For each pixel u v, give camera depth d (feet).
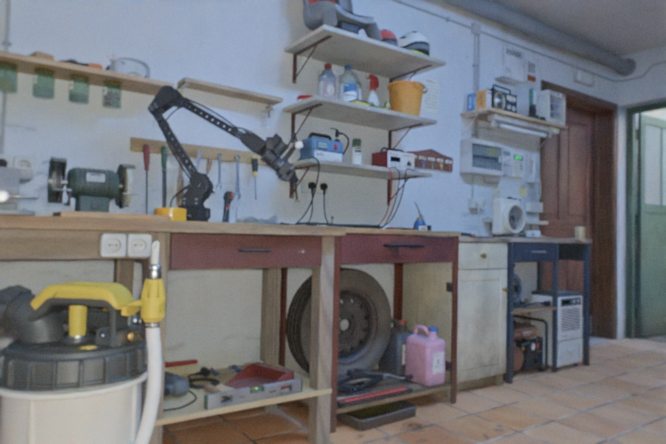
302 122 8.900
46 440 2.985
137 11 7.354
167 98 6.766
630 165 15.047
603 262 14.928
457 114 11.138
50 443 2.987
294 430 7.310
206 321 7.872
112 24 7.160
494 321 9.650
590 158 15.126
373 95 9.377
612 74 14.906
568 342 11.170
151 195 7.430
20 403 3.007
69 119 6.838
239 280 8.191
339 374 8.426
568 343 11.170
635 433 7.495
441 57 10.881
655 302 15.403
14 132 6.481
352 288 8.651
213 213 7.960
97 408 3.101
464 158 11.037
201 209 6.778
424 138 10.563
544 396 9.173
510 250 10.002
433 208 10.683
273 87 8.587
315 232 6.612
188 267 5.780
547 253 10.645
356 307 8.763
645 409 8.589
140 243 5.451
